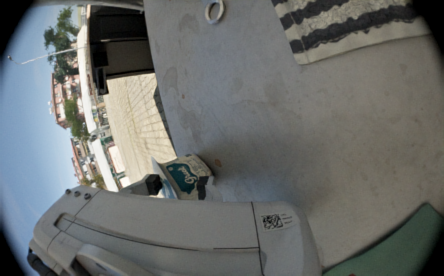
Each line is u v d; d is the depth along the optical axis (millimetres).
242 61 101
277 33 76
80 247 50
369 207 64
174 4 132
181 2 123
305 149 88
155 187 146
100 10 670
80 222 74
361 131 61
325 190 84
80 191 102
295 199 103
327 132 75
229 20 95
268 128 104
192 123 173
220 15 95
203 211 92
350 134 66
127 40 774
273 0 65
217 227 80
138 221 81
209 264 61
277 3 64
